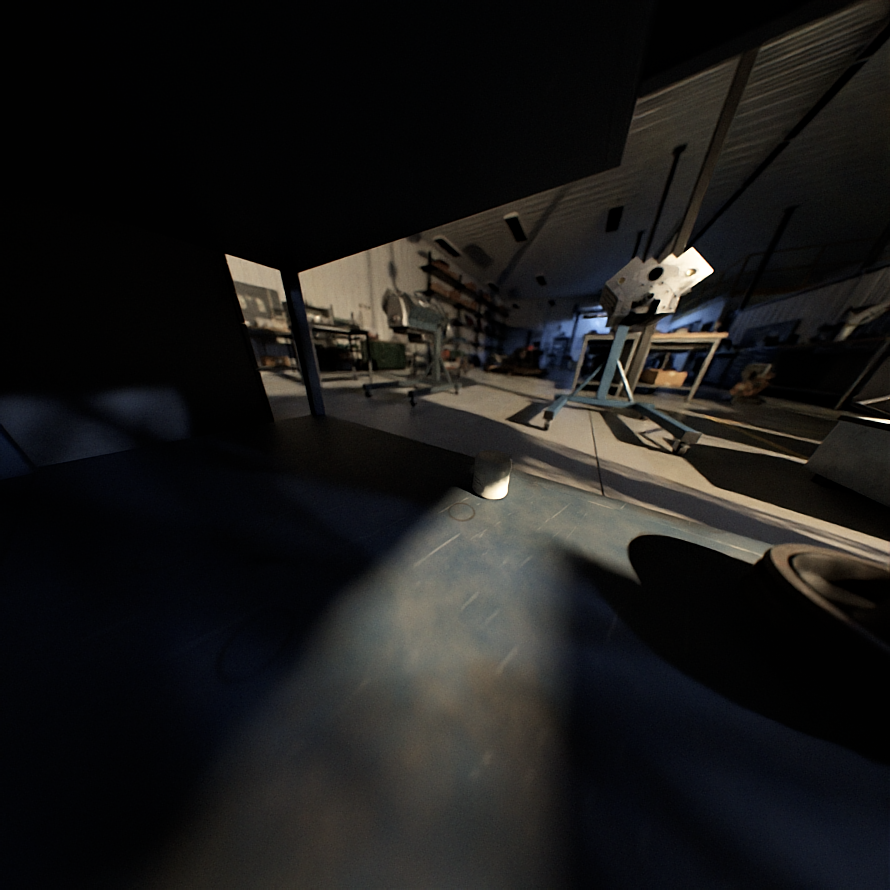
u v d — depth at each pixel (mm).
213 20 179
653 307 1184
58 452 533
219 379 744
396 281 6891
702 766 150
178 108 245
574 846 124
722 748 157
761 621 238
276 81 217
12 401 476
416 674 188
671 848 124
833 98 3177
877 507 773
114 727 157
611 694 181
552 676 190
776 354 3856
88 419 557
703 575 288
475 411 1955
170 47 196
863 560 247
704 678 193
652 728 165
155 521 342
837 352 3028
